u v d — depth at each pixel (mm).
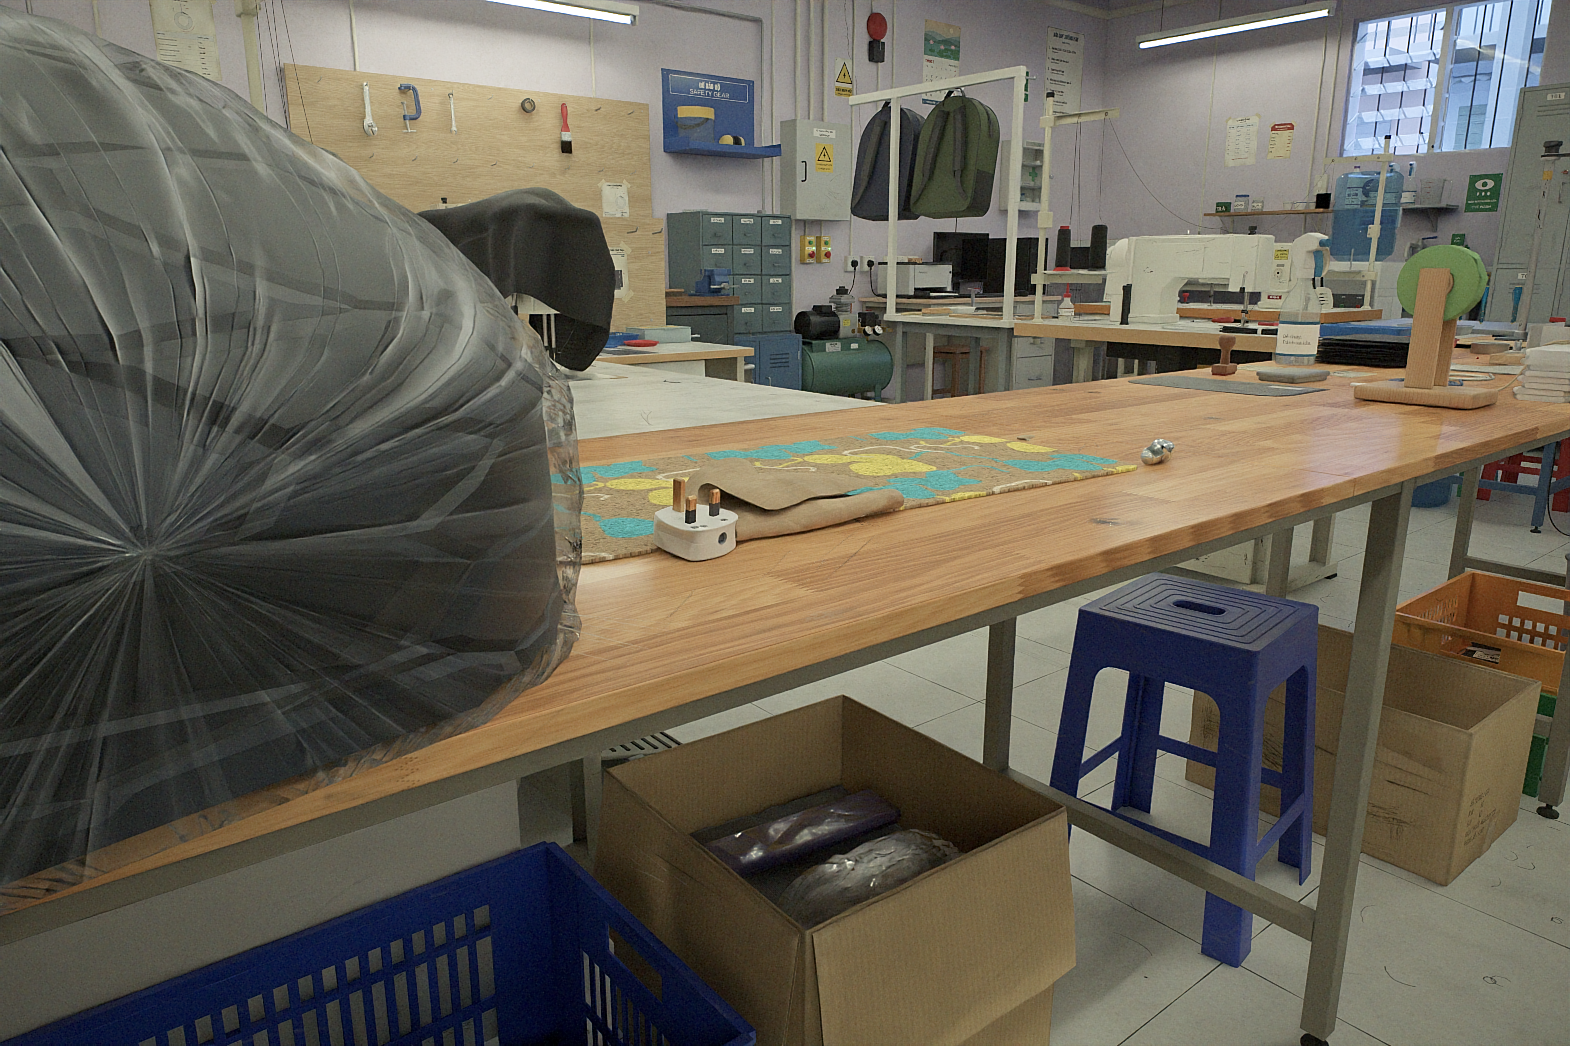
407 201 4477
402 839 1093
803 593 601
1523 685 1755
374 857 1077
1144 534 733
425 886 1098
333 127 4240
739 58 5436
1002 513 794
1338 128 6198
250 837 376
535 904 1180
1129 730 1793
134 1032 933
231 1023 1015
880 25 5914
